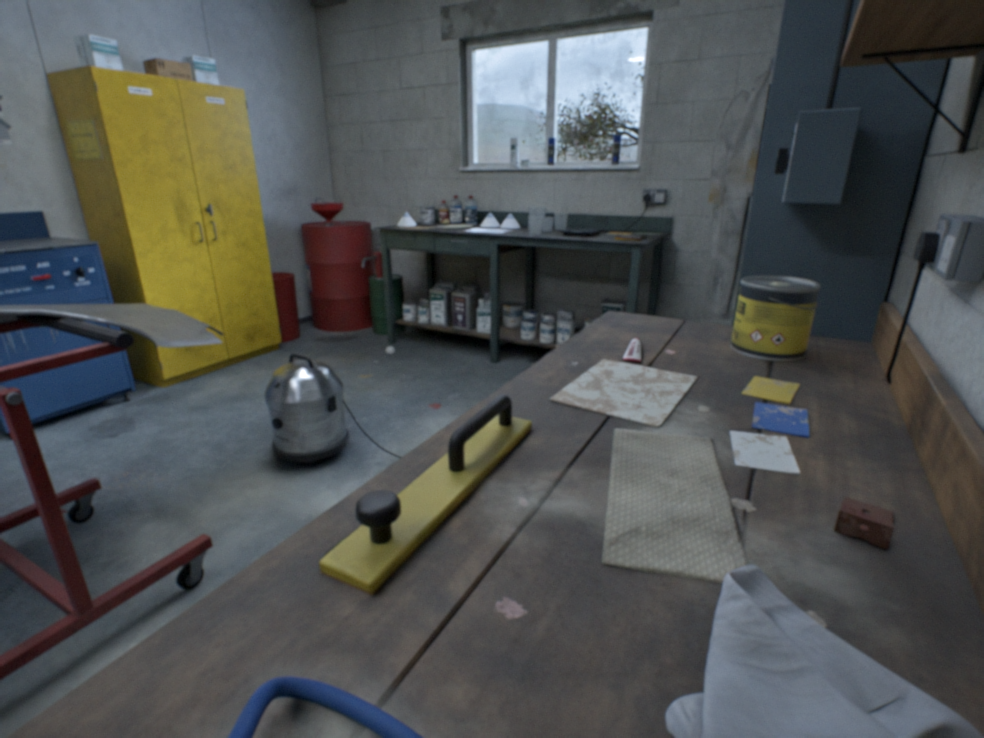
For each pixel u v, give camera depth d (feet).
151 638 1.517
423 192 14.225
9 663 4.197
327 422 7.732
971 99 3.194
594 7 10.815
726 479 2.299
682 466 2.385
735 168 10.288
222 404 10.048
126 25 10.425
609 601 1.644
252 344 12.371
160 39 10.998
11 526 5.952
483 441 2.523
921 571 1.764
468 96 13.111
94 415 9.602
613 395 3.138
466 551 1.864
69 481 7.530
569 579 1.734
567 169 12.111
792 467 2.367
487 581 1.726
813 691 1.308
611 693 1.353
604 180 11.778
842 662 1.423
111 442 8.628
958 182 3.145
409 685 1.375
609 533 1.945
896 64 4.018
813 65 4.263
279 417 7.551
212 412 9.710
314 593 1.679
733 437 2.655
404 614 1.597
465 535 1.946
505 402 2.585
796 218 4.637
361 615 1.594
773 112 4.487
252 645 1.494
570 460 2.455
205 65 10.559
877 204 4.330
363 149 14.774
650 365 3.704
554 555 1.843
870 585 1.705
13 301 8.317
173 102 9.960
